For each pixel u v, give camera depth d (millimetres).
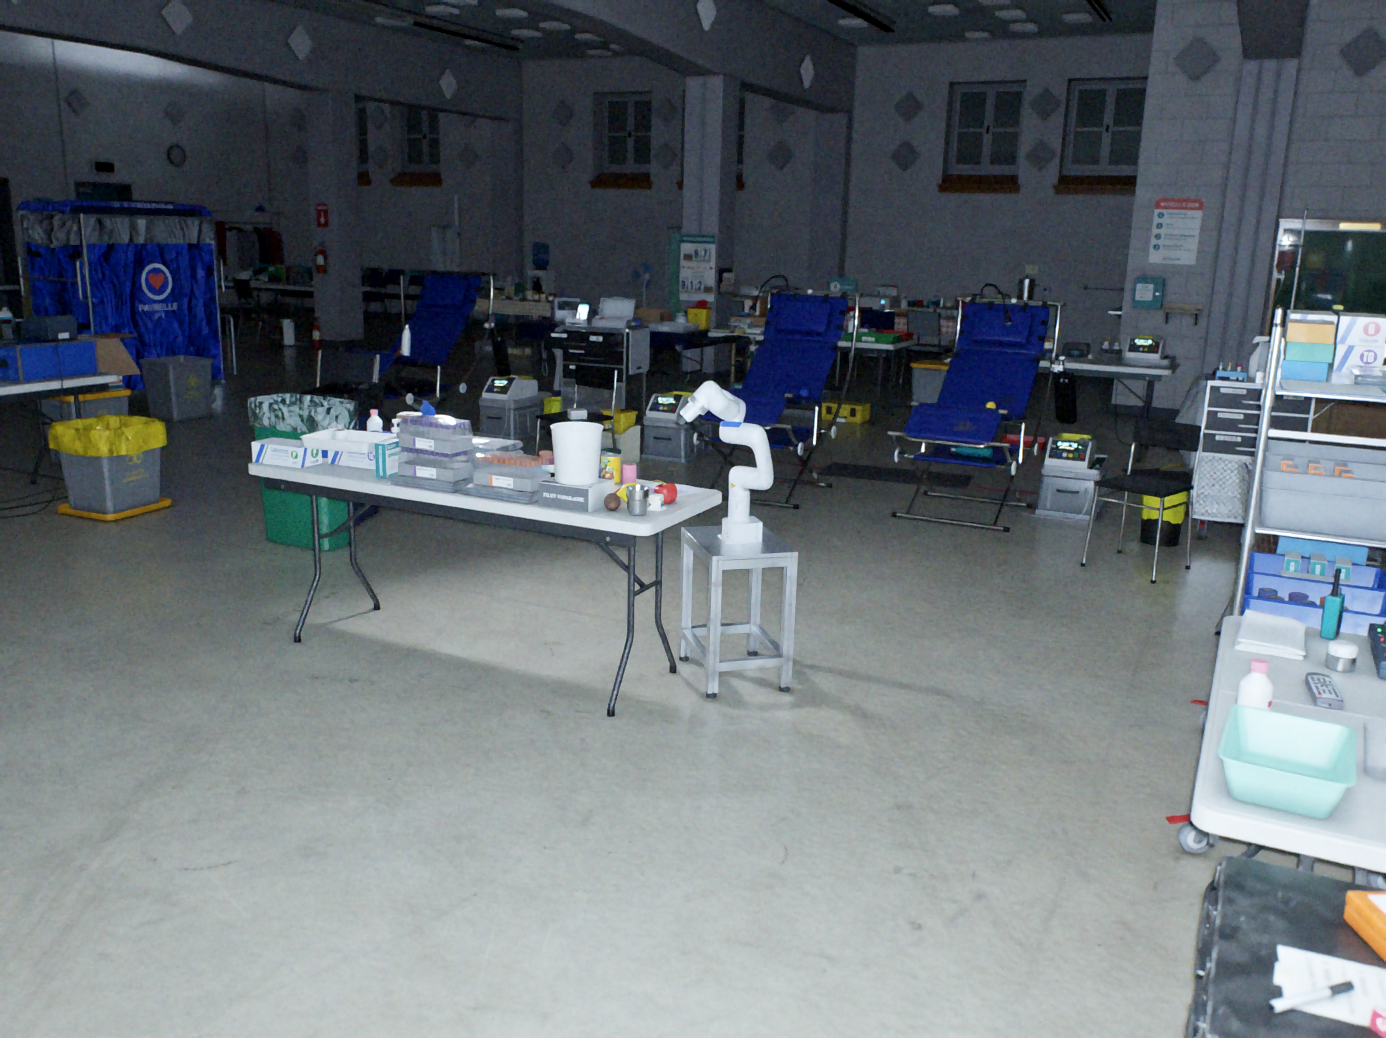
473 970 2714
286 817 3381
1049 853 3298
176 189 19317
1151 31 14223
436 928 2871
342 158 15098
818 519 7036
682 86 17134
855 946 2844
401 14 13969
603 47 16709
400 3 13729
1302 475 3265
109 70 17963
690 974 2721
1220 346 10778
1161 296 11043
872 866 3205
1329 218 10445
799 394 7705
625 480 4412
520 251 18883
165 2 12489
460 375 13137
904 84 15709
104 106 17965
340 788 3561
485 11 14100
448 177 19294
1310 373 3224
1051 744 4006
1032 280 15022
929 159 15761
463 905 2970
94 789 3514
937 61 15459
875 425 10512
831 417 10689
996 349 7617
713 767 3767
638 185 17743
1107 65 14559
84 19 11692
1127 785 3721
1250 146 10332
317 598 5328
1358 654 2804
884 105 15884
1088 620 5315
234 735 3904
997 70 15148
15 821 3318
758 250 17120
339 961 2733
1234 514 6696
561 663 4622
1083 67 14686
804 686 4456
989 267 15694
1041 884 3139
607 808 3484
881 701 4333
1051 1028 2569
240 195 20508
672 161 17445
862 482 8108
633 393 9132
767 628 5092
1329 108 10278
